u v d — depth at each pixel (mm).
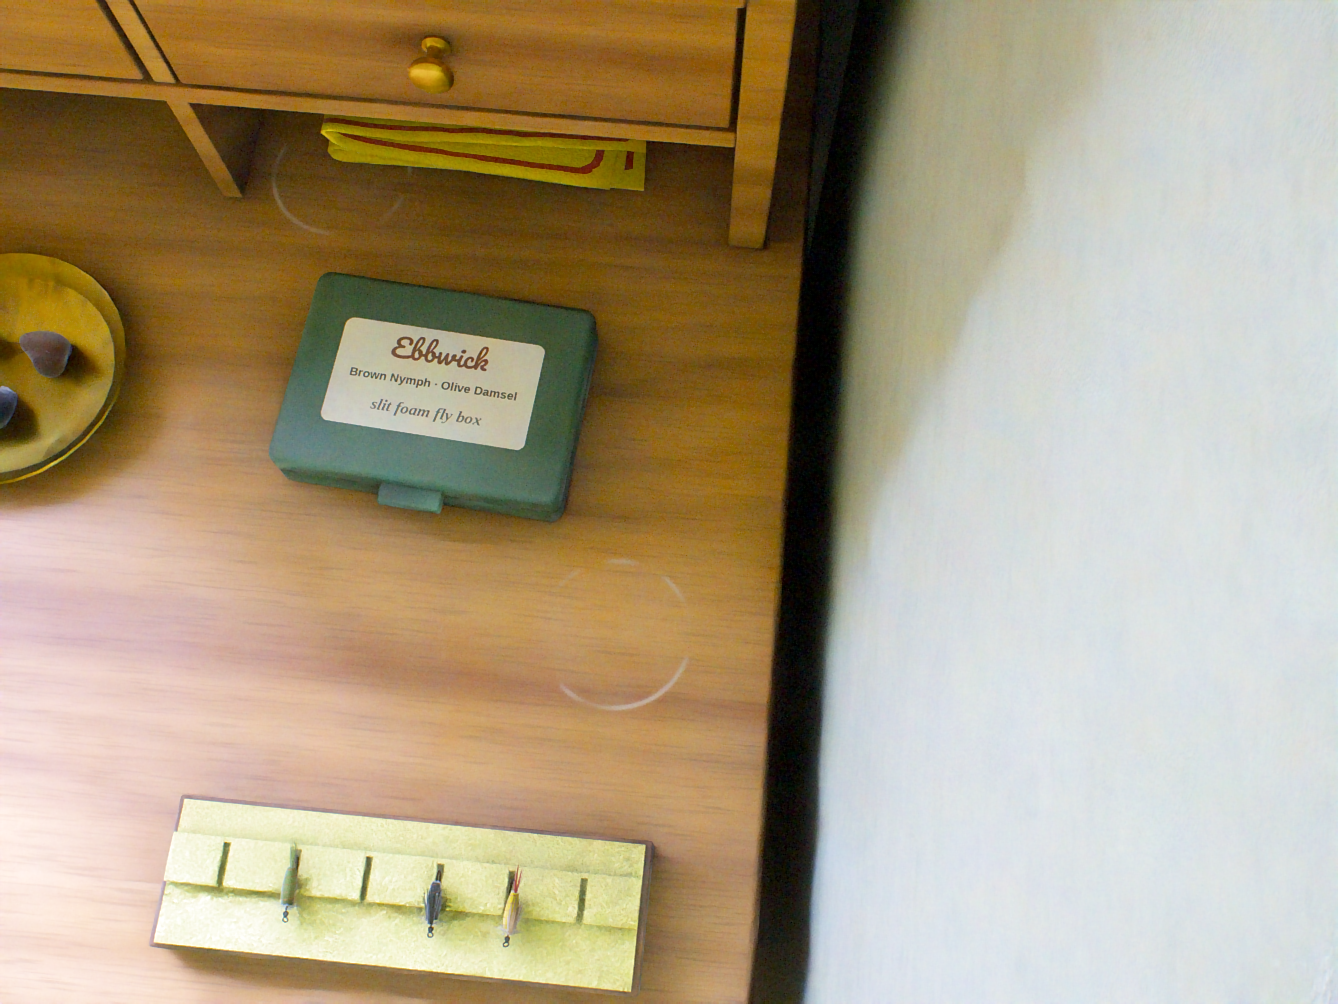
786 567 895
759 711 536
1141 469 168
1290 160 131
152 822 522
